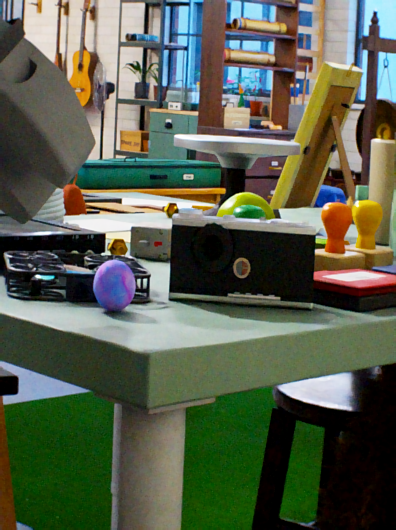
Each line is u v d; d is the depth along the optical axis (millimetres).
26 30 13620
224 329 1045
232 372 1000
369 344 1127
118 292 1075
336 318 1131
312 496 3998
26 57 1058
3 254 1249
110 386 964
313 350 1070
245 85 11192
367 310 1180
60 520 3623
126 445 979
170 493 978
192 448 4456
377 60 7438
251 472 4216
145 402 937
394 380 1828
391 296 1208
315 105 2273
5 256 1199
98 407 4932
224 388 995
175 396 956
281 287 1161
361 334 1117
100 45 12781
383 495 1814
